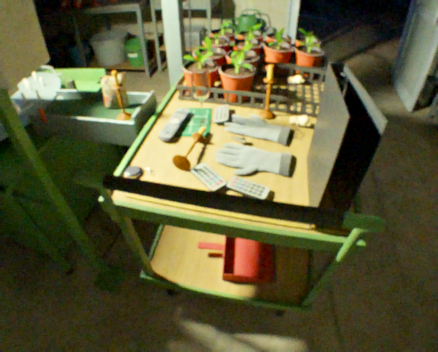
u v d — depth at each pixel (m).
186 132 0.933
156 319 1.227
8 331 1.100
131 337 1.157
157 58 2.925
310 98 1.094
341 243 0.621
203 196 0.452
